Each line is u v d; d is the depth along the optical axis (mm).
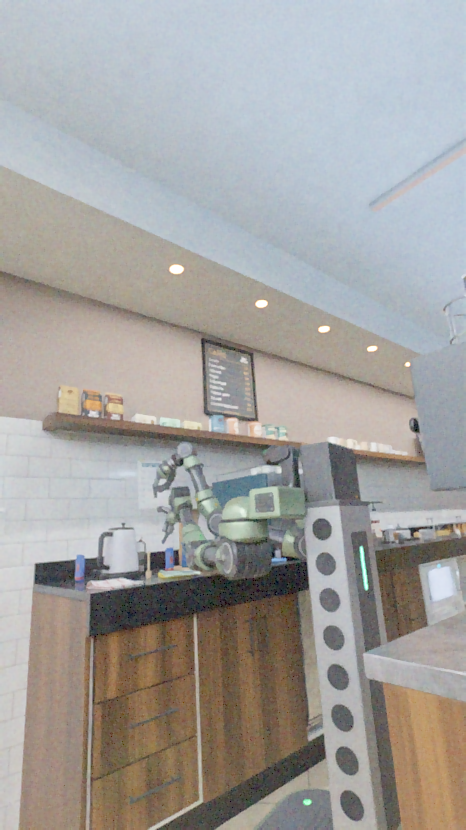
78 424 2051
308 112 1753
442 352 775
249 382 3160
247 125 1793
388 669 641
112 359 2462
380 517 3896
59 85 1587
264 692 1870
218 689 1727
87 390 2215
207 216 2238
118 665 1494
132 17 1393
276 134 1843
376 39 1503
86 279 2277
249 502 1168
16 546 1919
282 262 2592
